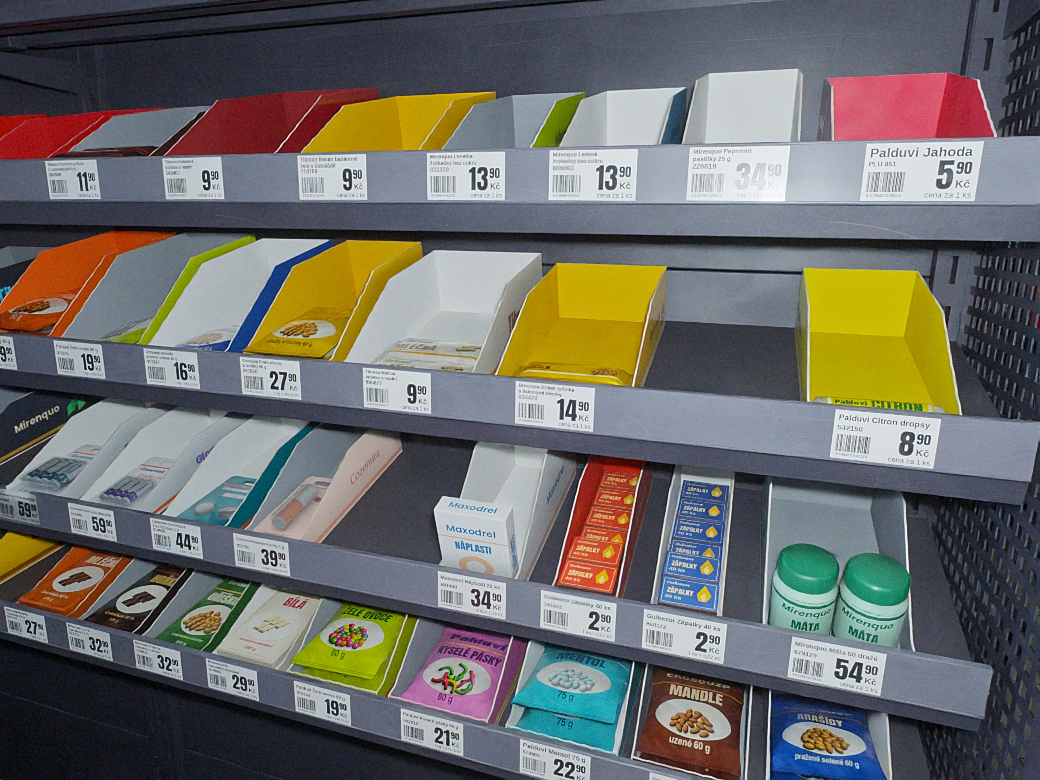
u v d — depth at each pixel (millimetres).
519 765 676
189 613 896
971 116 549
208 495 855
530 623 643
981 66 693
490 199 568
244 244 902
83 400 1089
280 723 1149
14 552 1005
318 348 688
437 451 936
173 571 969
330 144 705
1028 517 532
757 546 722
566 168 543
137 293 885
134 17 730
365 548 759
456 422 637
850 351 691
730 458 564
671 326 785
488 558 654
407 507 823
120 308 863
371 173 598
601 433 580
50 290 912
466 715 706
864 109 676
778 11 702
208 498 849
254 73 908
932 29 664
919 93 656
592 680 711
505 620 651
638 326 787
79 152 728
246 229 964
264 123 840
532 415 597
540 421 596
